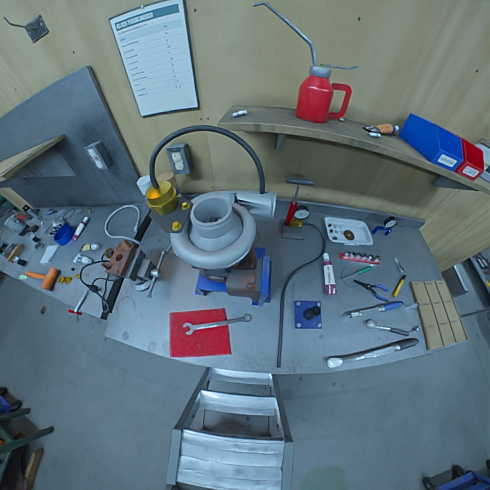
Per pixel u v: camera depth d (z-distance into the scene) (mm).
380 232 638
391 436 626
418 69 205
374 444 618
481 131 242
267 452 316
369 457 570
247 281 346
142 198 716
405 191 533
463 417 550
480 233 609
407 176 475
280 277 540
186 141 495
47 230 640
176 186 565
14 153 409
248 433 761
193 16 196
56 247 584
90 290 444
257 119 291
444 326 377
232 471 278
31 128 338
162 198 265
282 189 648
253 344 420
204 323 451
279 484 250
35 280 478
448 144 249
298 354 400
